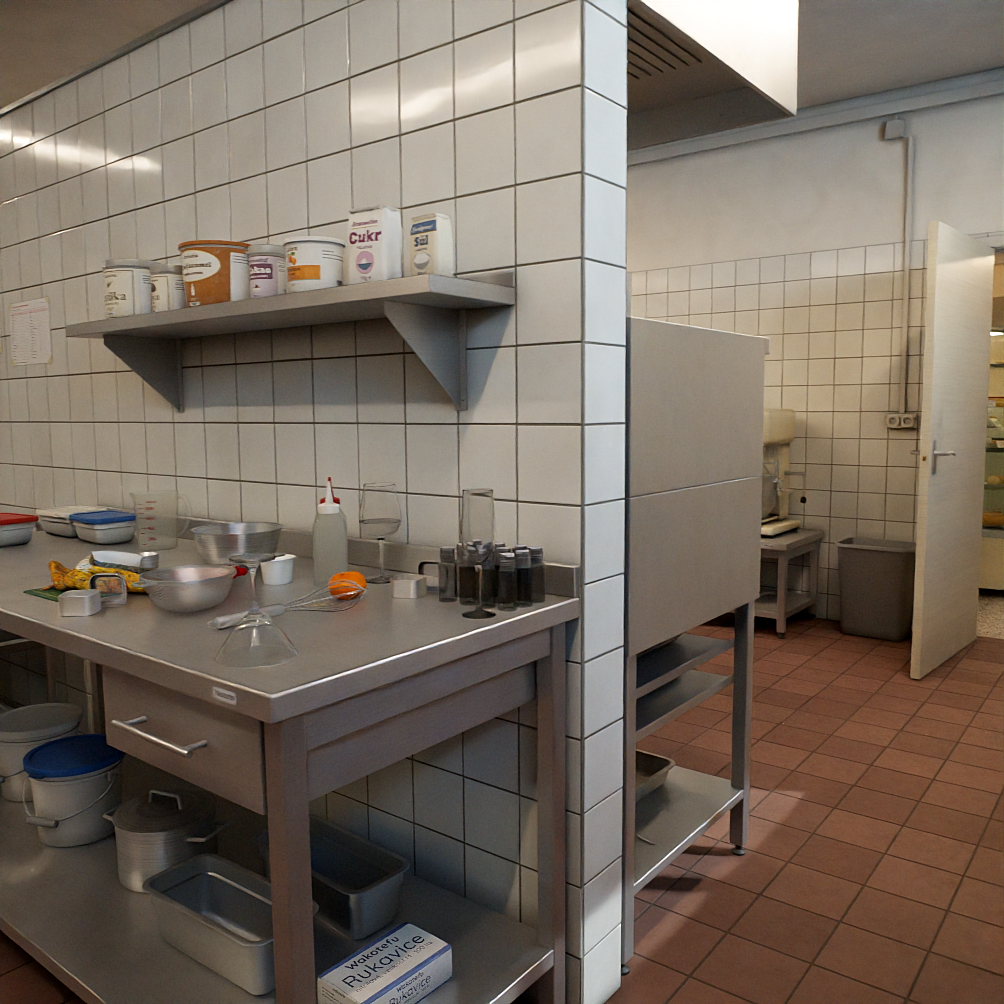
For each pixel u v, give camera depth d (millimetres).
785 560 4563
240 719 1165
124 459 2594
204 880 1774
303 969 1161
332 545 2019
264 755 1150
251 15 2062
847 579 4647
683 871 2309
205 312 1871
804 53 4089
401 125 1799
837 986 1836
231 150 2152
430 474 1835
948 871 2289
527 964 1613
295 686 1112
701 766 2988
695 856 2386
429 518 1847
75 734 2380
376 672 1217
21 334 2939
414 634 1363
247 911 1706
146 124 2372
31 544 2316
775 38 2158
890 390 4709
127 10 3581
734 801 2312
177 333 2201
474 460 1757
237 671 1176
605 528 1680
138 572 1687
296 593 1675
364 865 1831
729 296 5221
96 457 2697
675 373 1873
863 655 4297
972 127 4358
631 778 1844
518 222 1640
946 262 3784
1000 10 3626
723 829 2538
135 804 1951
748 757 2367
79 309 2683
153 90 2341
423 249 1590
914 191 4551
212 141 2196
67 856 2011
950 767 2950
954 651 4264
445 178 1739
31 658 3117
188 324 1975
